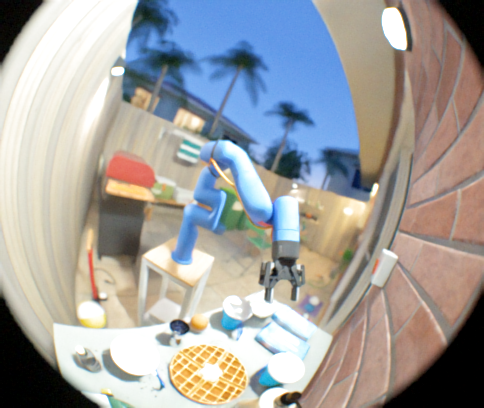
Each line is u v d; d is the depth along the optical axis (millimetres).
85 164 888
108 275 931
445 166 120
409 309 86
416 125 323
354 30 641
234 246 2834
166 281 892
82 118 496
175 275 584
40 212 218
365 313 254
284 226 387
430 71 122
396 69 634
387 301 182
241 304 361
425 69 150
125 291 892
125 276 1055
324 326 1045
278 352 248
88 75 333
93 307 456
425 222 170
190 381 119
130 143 2232
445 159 121
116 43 401
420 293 85
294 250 351
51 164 281
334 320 952
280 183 5342
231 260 2270
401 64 428
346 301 936
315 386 113
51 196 314
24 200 123
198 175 3347
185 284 574
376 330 135
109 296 736
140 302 610
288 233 374
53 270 258
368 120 1679
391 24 180
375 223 1589
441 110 121
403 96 531
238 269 2071
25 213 125
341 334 300
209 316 359
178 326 242
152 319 660
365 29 567
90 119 647
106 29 229
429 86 154
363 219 2777
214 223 701
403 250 242
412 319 62
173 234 2363
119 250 1171
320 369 184
